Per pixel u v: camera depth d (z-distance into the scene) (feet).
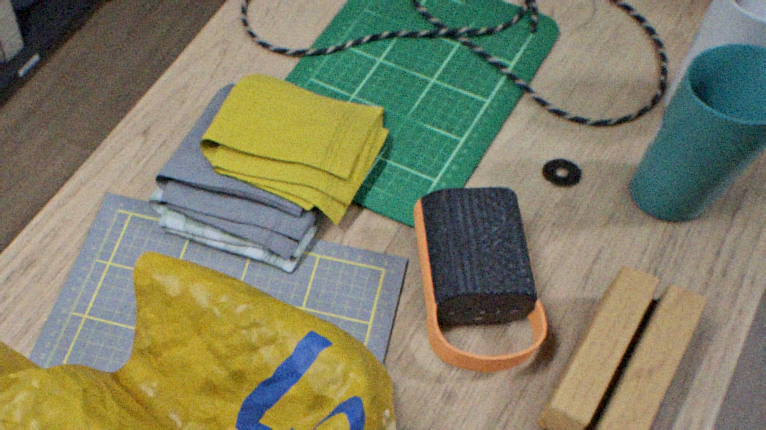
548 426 1.609
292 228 1.811
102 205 1.932
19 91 6.635
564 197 1.957
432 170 1.986
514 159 2.017
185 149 1.908
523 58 2.172
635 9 2.276
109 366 1.714
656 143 1.814
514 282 1.671
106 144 2.041
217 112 1.958
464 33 2.194
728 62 1.765
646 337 1.629
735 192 1.959
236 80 2.154
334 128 1.904
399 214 1.919
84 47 6.895
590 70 2.165
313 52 2.171
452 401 1.685
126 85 6.686
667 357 1.606
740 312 1.793
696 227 1.909
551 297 1.815
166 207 1.880
